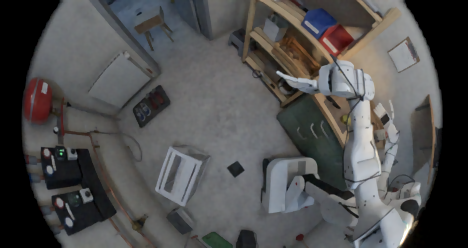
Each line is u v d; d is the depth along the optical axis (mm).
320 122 781
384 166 349
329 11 508
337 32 540
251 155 1438
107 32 562
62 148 313
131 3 1985
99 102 1055
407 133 321
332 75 292
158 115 1488
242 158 1432
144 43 1666
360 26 379
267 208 1045
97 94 864
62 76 371
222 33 1660
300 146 1302
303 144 1211
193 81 1555
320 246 898
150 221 971
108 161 977
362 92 226
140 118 1436
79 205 276
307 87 386
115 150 1189
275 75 1311
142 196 1156
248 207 1346
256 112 1509
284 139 1468
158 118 1482
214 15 1251
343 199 390
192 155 1428
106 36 584
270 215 1328
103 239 327
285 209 977
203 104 1514
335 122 638
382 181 315
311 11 485
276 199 1011
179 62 1597
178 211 1203
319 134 866
